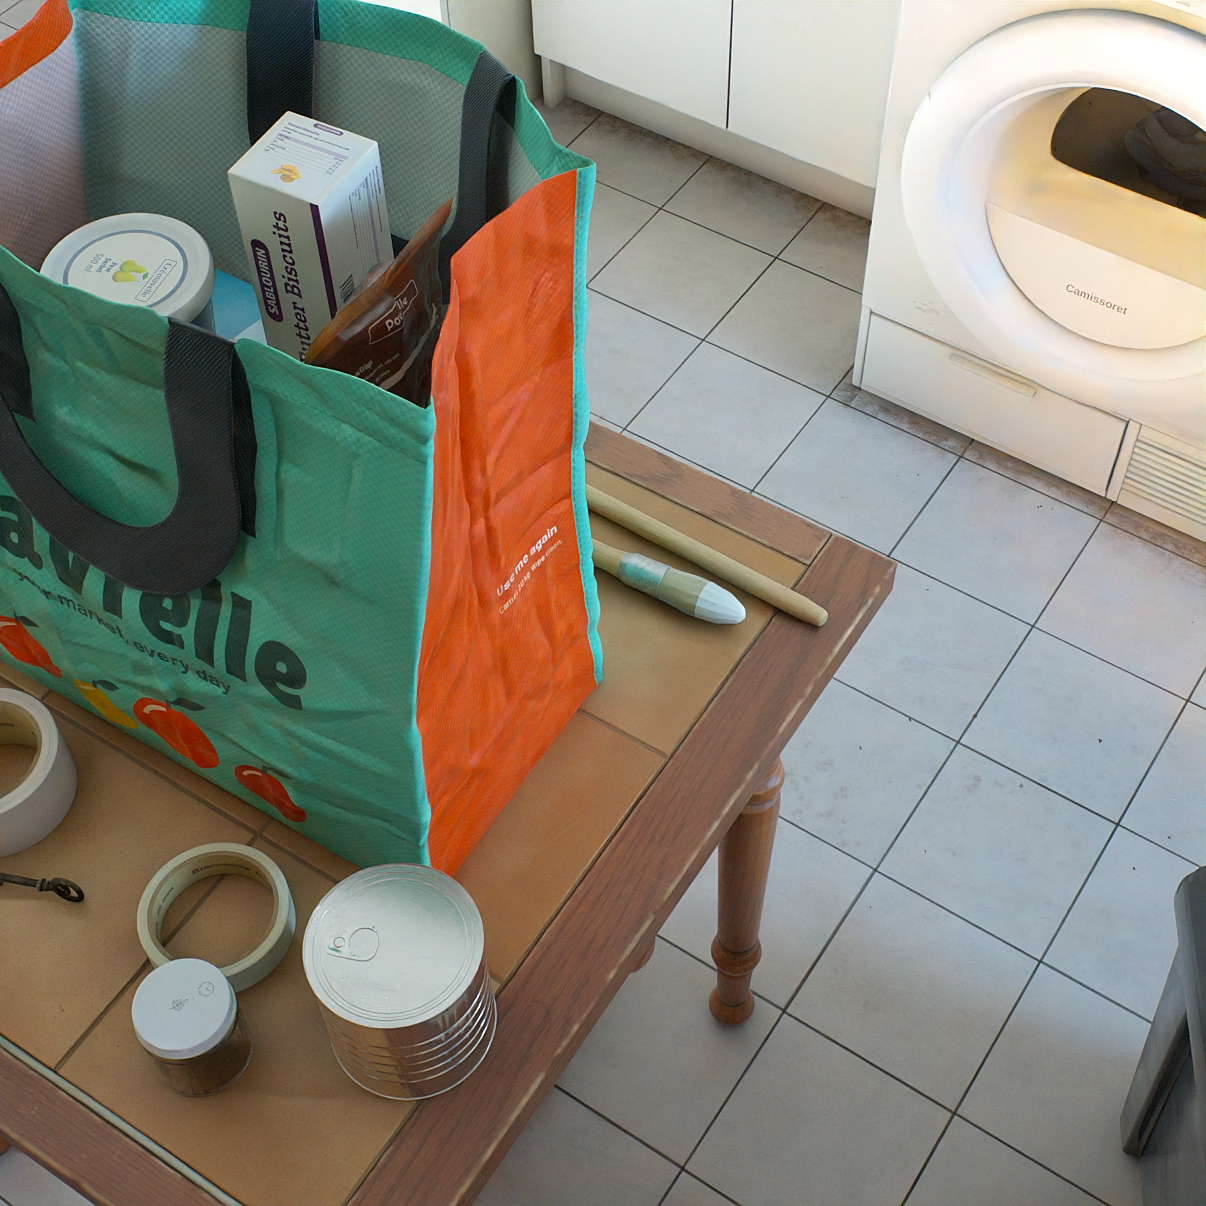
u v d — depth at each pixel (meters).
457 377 0.945
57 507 1.043
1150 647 2.163
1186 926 1.462
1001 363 2.217
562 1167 1.790
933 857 1.995
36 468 1.031
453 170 1.126
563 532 1.116
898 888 1.972
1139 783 2.047
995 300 2.101
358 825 1.101
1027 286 2.088
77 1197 1.781
